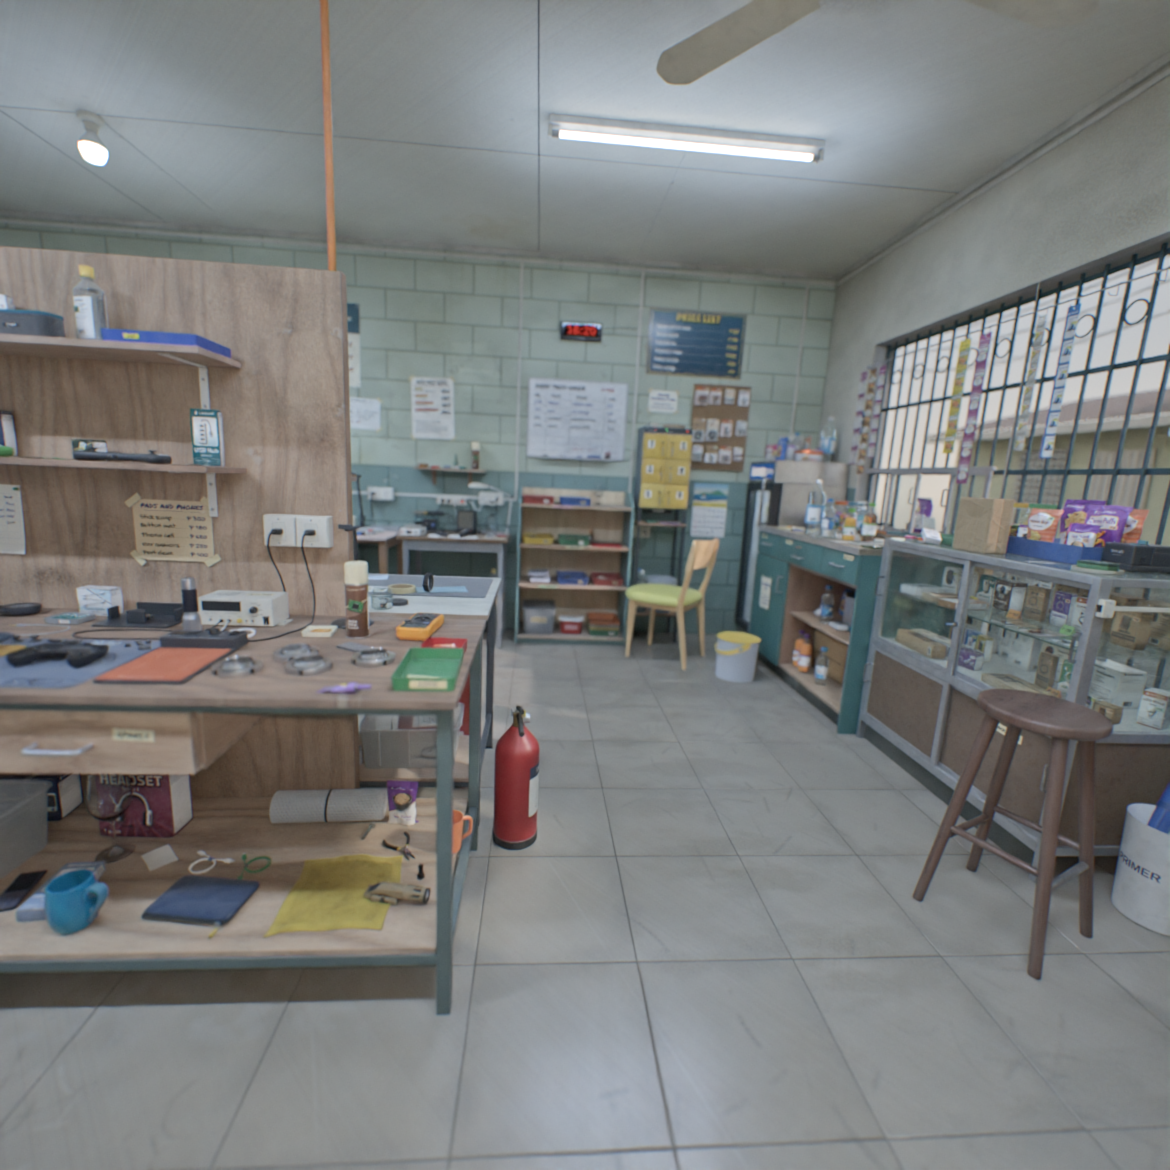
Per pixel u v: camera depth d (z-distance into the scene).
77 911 1.211
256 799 1.742
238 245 3.800
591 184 2.988
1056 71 2.045
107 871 1.412
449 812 1.170
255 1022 1.225
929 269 3.126
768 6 1.397
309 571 1.572
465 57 2.113
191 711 1.095
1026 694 1.618
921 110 2.287
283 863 1.470
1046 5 1.353
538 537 3.953
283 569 1.653
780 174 2.805
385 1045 1.189
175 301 1.504
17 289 1.473
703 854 1.849
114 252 3.756
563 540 3.968
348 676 1.204
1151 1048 1.263
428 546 3.777
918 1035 1.267
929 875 1.660
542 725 2.744
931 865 1.655
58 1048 1.153
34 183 3.271
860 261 3.775
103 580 1.623
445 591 2.071
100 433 1.551
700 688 3.336
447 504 4.211
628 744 2.591
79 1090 1.078
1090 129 2.220
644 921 1.556
